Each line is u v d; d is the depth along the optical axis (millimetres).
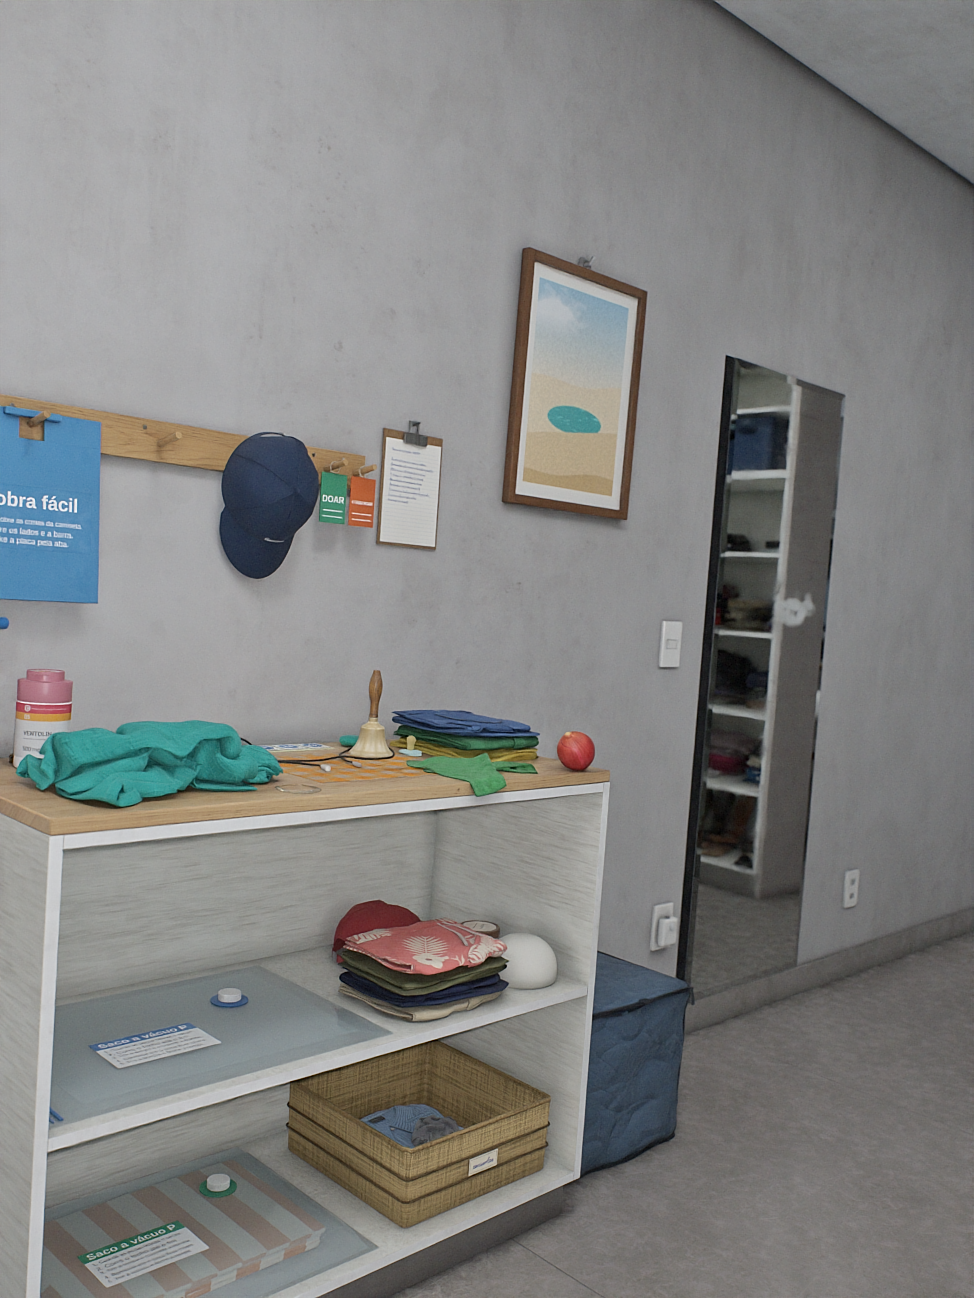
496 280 2521
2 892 1533
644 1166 2474
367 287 2283
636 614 2959
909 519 3943
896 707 3996
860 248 3567
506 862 2354
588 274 2677
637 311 2826
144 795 1577
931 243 3882
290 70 2120
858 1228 2283
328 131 2189
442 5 2352
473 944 2073
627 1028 2453
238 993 1966
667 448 2988
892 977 3915
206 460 2052
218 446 2067
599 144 2711
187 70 1980
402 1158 1964
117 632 1981
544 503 2655
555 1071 2250
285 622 2217
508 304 2552
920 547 4017
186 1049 1757
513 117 2514
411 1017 1939
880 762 3950
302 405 2201
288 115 2125
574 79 2635
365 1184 2038
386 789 1807
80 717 1948
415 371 2386
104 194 1898
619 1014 2428
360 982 2014
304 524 2228
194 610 2079
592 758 2135
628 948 3057
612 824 2965
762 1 2910
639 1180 2412
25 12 1787
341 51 2193
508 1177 2138
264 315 2127
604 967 2633
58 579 1858
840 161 3444
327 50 2171
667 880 3152
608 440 2805
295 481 2047
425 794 1861
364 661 2359
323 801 1720
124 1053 1726
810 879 3689
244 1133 2230
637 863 3053
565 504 2705
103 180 1895
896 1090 2970
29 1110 1462
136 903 2028
